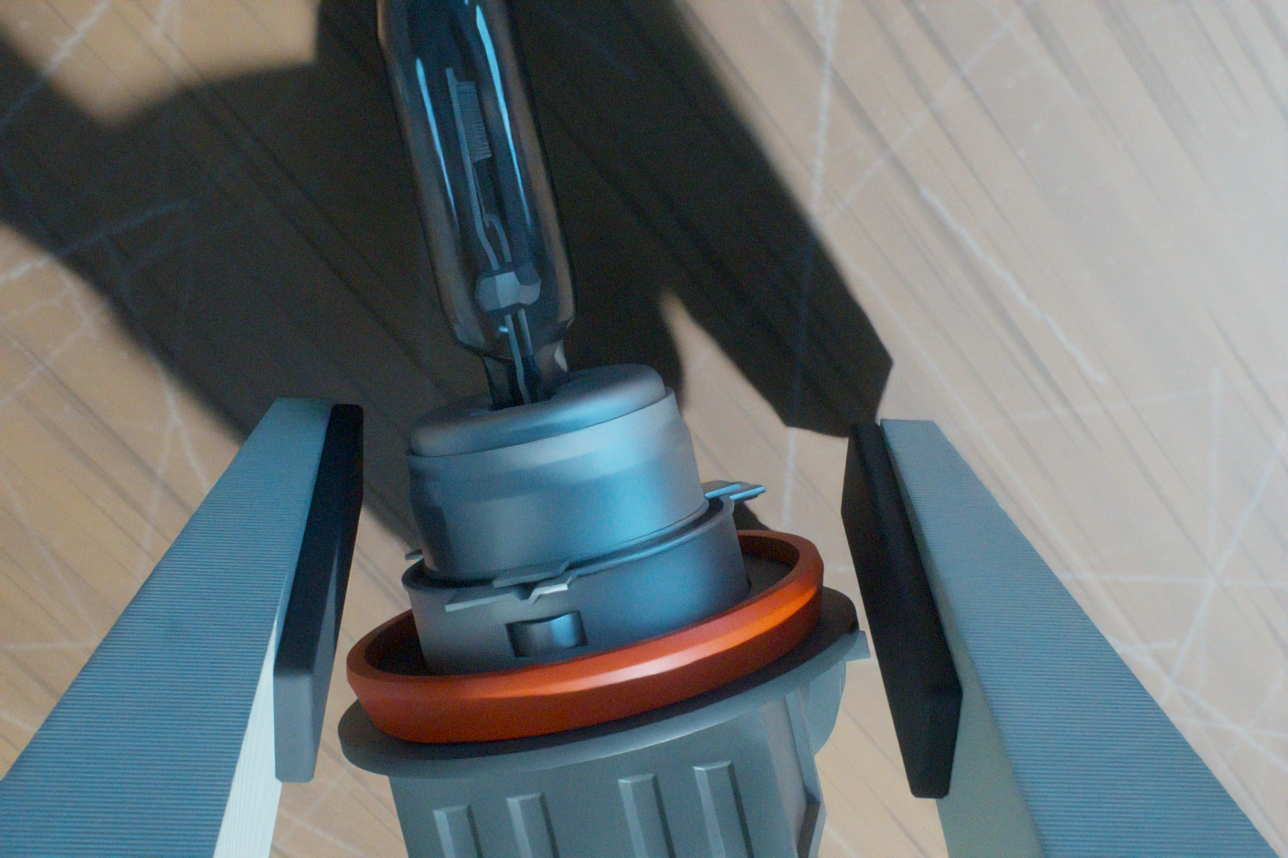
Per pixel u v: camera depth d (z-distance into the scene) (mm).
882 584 123
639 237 135
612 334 139
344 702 160
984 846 103
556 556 118
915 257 135
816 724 144
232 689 101
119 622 106
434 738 118
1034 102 128
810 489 146
